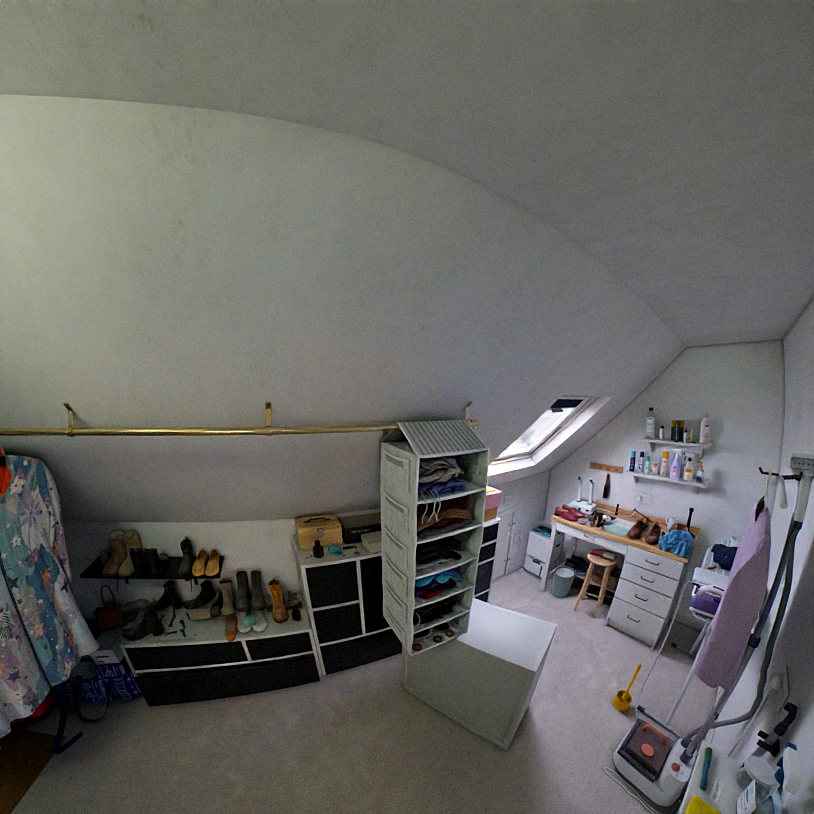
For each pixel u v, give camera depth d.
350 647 1.434
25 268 0.241
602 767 0.595
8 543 0.381
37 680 0.322
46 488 0.552
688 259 0.532
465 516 1.016
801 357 0.628
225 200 0.352
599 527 1.856
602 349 1.136
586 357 1.147
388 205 0.463
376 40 0.176
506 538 2.591
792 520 0.397
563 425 2.091
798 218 0.239
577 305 0.842
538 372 1.119
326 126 0.309
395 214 0.482
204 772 0.569
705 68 0.120
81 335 0.391
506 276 0.680
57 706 0.541
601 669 1.171
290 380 0.762
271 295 0.543
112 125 0.183
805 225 0.243
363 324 0.691
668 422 1.700
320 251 0.503
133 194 0.269
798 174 0.170
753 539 0.465
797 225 0.254
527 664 0.827
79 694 0.622
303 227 0.450
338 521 1.628
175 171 0.277
